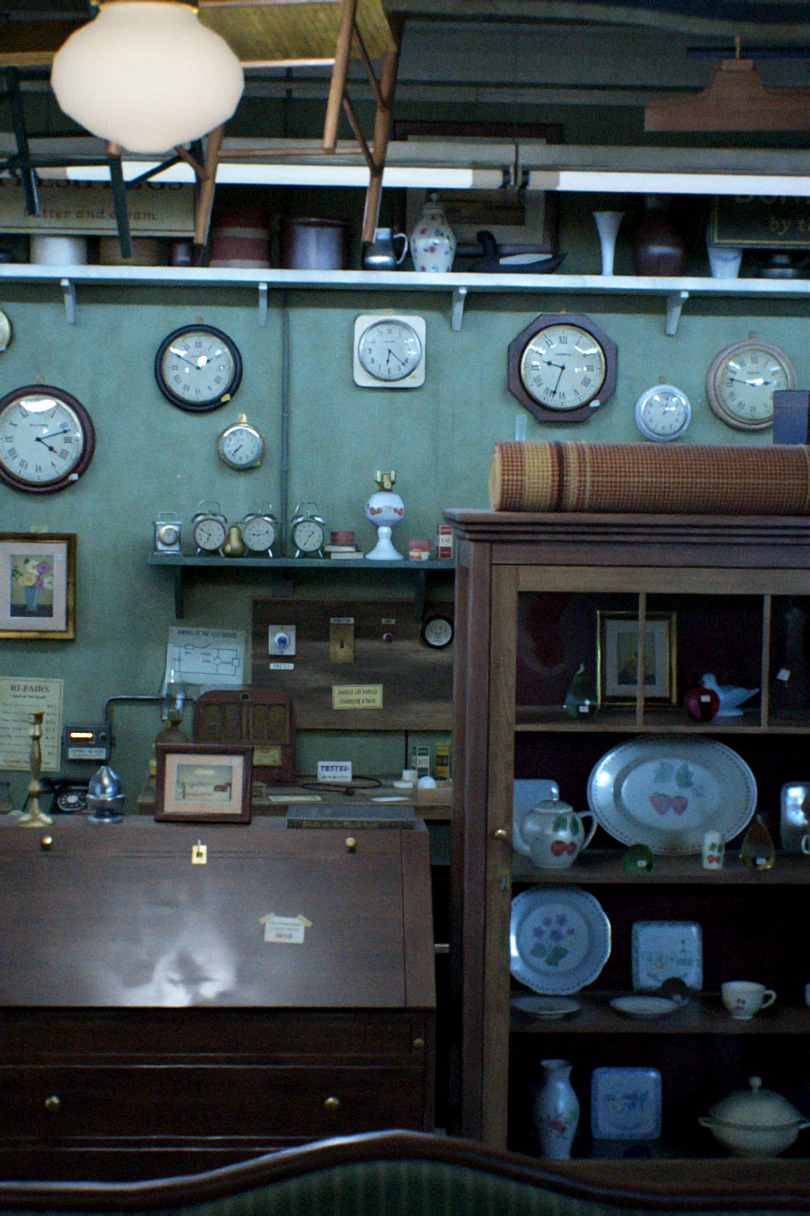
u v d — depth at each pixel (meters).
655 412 7.055
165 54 3.575
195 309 7.006
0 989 4.428
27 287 6.976
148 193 6.633
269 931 4.535
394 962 4.507
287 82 6.959
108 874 4.598
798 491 4.681
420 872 4.636
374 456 7.061
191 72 3.591
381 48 4.618
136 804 7.089
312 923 4.551
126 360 7.005
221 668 7.073
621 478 4.640
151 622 7.057
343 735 7.109
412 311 7.040
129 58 3.570
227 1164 4.463
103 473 7.022
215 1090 4.453
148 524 7.039
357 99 6.987
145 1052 4.442
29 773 7.066
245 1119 4.460
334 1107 4.438
